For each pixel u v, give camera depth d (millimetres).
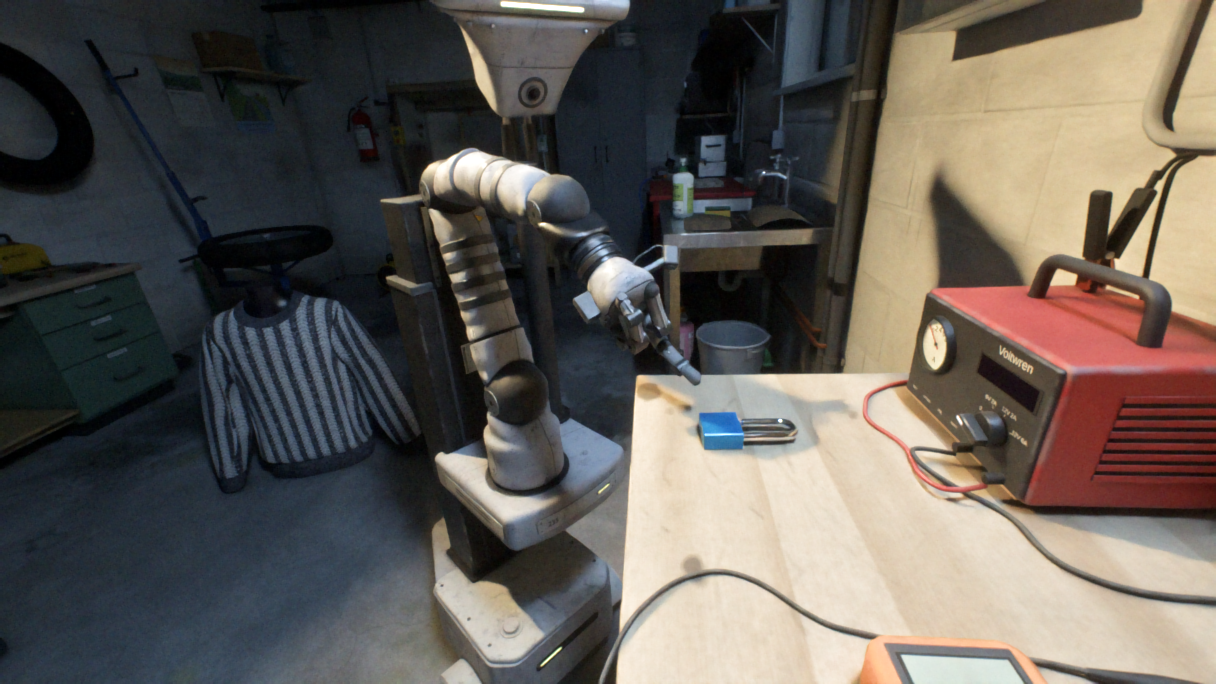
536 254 964
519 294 4107
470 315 839
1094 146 662
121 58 3008
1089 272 423
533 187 584
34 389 2248
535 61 771
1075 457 379
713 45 3110
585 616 1102
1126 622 318
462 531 1118
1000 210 840
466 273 820
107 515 1822
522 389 841
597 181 4096
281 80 4146
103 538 1713
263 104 4075
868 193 1347
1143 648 303
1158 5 578
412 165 4016
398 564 1534
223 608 1422
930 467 466
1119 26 625
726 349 1797
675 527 412
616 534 1599
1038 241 758
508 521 841
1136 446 370
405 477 1931
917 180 1101
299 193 4469
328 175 4680
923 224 1079
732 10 2232
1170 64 549
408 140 3958
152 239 3164
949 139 981
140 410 2563
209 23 3603
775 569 368
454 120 4242
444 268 923
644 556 386
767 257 2013
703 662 307
